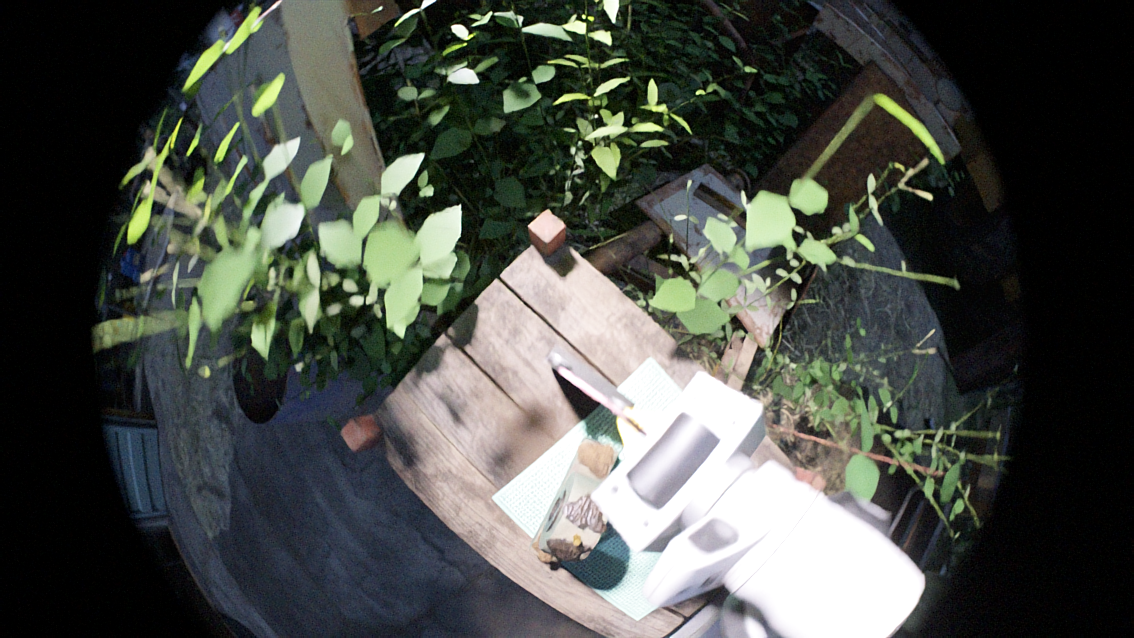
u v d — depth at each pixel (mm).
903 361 973
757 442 206
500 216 672
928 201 1295
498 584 822
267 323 166
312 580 763
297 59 166
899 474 840
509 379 426
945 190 840
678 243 832
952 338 1001
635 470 203
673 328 1003
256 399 636
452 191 805
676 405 235
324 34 173
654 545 182
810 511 115
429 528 862
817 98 709
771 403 951
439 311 471
